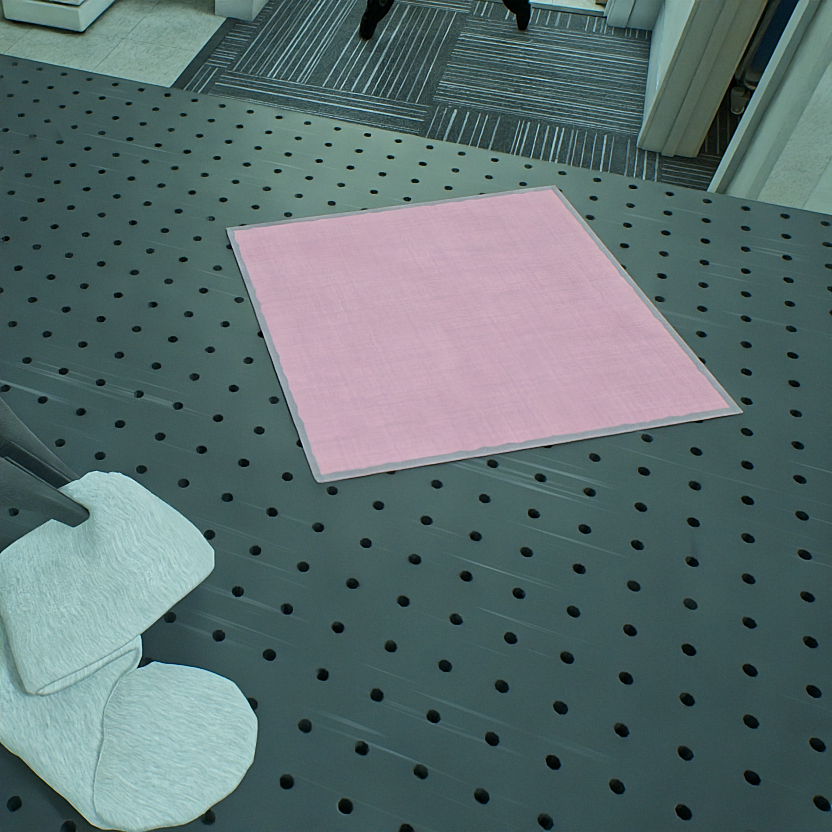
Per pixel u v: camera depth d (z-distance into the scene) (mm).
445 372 533
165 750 375
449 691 398
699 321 563
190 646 415
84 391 527
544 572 440
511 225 632
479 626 420
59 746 360
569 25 2818
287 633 419
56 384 532
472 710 392
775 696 396
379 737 385
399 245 618
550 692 398
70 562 383
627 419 506
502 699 396
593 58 2667
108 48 2751
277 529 459
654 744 382
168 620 433
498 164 687
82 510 378
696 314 567
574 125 2411
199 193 666
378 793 369
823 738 383
